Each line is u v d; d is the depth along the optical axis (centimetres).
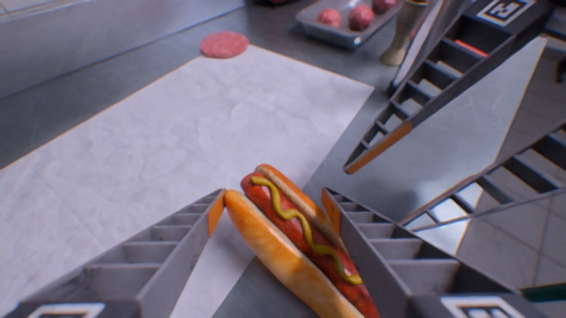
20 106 37.1
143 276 8.4
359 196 26.3
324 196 17.8
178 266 9.4
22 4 36.3
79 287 8.2
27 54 37.7
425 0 36.8
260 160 29.6
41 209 25.6
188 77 41.6
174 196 26.4
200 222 12.2
